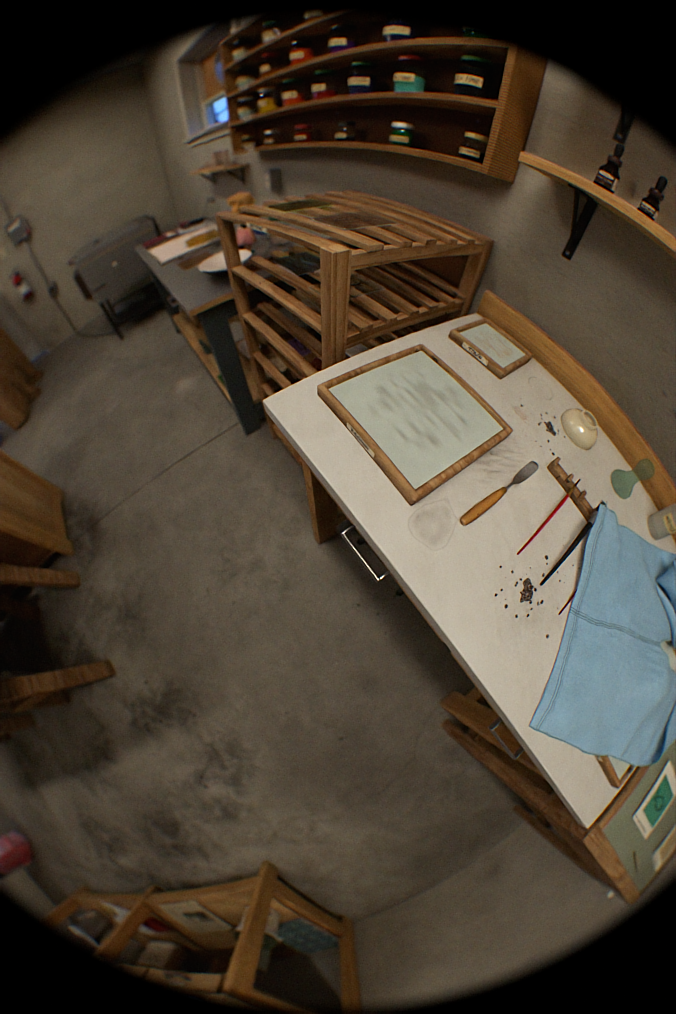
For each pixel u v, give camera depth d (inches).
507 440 17.12
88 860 19.26
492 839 28.17
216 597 46.53
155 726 37.56
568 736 10.12
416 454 15.77
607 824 6.60
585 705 10.13
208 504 52.38
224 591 46.94
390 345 19.97
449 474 15.07
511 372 19.46
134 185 45.55
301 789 34.90
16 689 20.43
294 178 25.29
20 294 48.28
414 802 33.56
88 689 38.51
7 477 33.78
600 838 6.11
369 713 40.21
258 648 43.81
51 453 57.36
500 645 12.75
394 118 10.31
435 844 29.23
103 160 28.58
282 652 43.70
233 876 25.33
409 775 35.78
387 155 15.08
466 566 14.25
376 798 34.20
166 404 61.29
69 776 29.69
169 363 66.75
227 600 46.42
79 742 33.72
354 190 21.23
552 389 19.35
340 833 31.25
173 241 38.66
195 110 18.95
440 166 13.15
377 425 16.40
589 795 8.30
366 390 17.36
